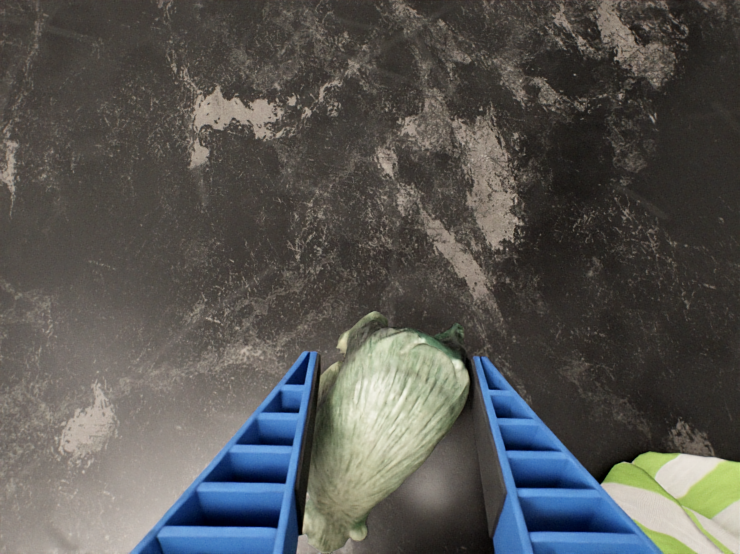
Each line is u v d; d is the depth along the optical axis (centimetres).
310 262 25.5
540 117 27.2
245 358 24.2
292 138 27.7
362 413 14.4
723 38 27.9
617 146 26.4
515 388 23.0
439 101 27.9
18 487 23.1
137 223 26.7
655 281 24.1
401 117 27.7
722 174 25.6
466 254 25.1
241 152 27.7
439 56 28.8
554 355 23.4
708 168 25.7
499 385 15.5
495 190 26.1
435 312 24.3
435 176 26.5
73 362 24.7
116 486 22.8
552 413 22.6
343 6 30.3
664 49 28.0
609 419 22.4
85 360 24.6
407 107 27.9
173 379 24.1
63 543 22.3
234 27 30.3
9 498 23.0
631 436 22.1
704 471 21.2
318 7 30.4
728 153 25.9
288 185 26.9
